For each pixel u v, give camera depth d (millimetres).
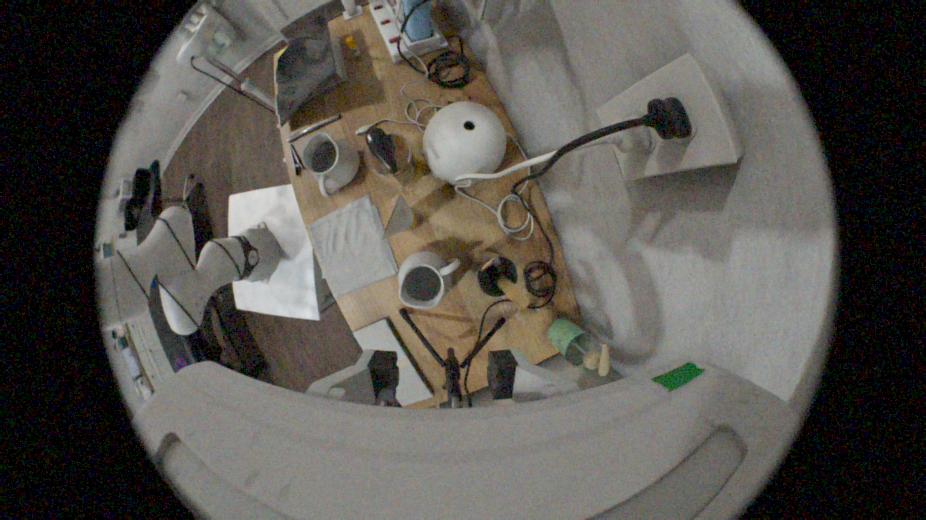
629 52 107
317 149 305
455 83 361
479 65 368
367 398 78
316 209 377
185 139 798
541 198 420
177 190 876
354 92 350
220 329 921
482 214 413
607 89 159
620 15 83
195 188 940
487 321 441
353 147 330
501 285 353
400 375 426
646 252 214
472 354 345
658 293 211
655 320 227
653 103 80
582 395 54
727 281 109
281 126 321
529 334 456
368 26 319
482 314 438
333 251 387
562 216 384
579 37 141
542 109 283
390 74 352
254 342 1194
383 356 89
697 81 55
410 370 426
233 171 1008
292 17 648
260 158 1038
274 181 1081
